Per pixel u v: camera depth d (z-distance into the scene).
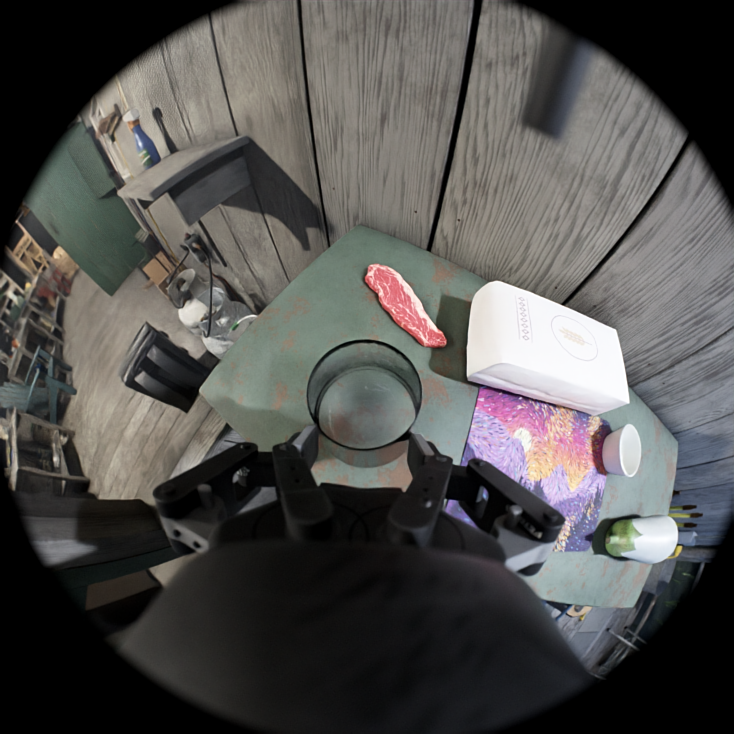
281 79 0.128
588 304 0.218
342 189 0.300
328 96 0.161
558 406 0.227
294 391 0.234
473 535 0.052
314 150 0.253
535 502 0.062
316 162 0.274
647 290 0.139
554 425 0.219
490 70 0.077
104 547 0.127
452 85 0.108
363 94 0.150
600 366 0.169
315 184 0.312
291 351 0.251
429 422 0.224
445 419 0.225
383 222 0.322
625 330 0.196
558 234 0.184
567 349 0.176
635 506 0.163
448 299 0.284
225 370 0.241
